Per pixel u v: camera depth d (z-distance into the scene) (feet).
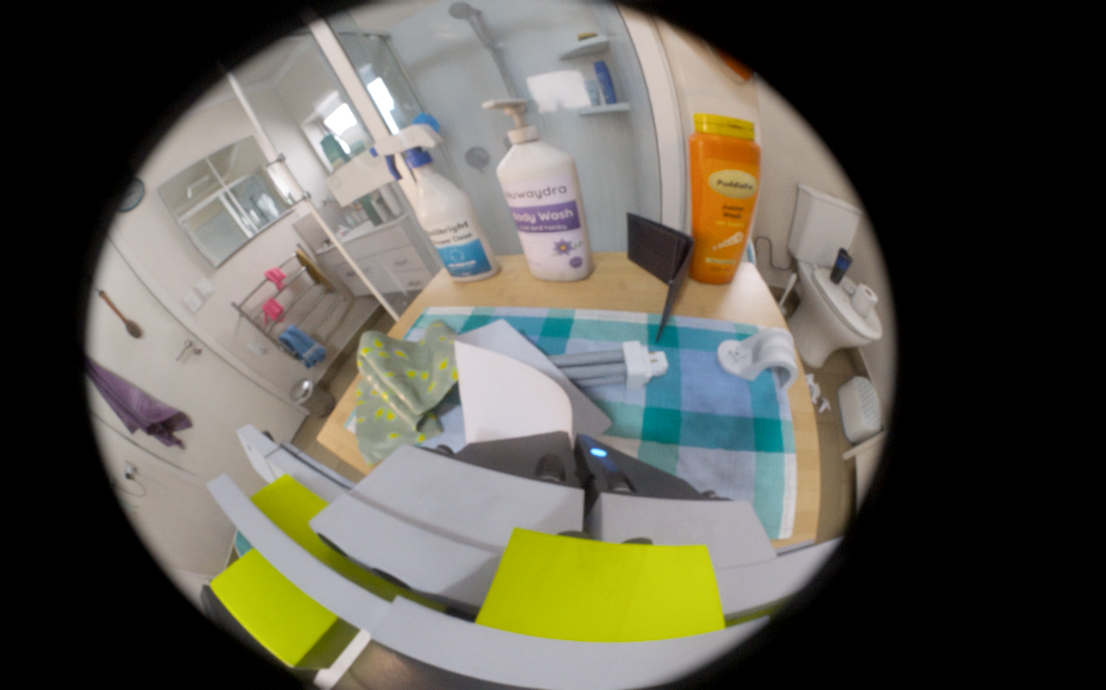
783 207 1.785
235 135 1.936
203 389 2.850
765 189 1.792
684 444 0.492
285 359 4.495
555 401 0.416
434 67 1.958
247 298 3.321
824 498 0.945
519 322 0.961
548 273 1.035
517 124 0.585
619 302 0.872
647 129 1.183
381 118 0.962
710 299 0.733
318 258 4.828
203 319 2.778
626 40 0.486
